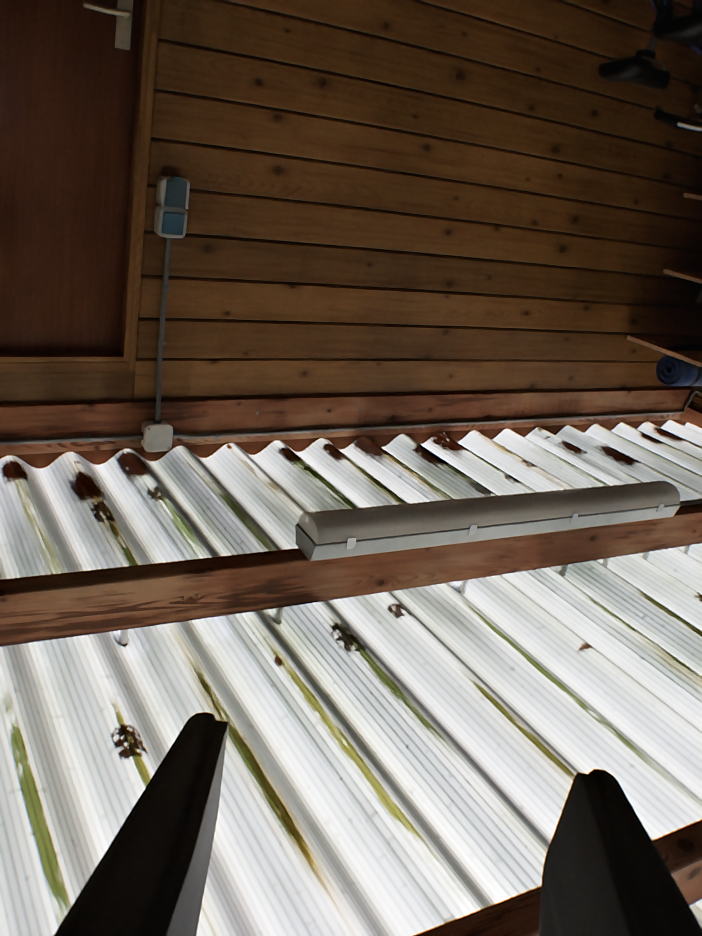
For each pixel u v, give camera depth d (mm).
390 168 2611
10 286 2227
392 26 2414
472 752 1537
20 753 1297
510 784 1468
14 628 1531
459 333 3033
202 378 2591
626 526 2285
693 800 1418
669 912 50
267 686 1603
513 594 2049
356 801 1339
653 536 2368
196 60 2183
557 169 2944
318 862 1189
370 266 2725
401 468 2758
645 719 1669
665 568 2416
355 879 1222
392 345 2904
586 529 2205
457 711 1630
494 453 3102
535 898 1027
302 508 2408
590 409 3543
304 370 2766
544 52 2712
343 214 2597
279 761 1440
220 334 2560
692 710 1748
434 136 2651
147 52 2107
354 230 2640
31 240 2204
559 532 2157
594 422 3592
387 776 1422
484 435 3288
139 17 2102
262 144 2373
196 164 2303
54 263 2260
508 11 2581
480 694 1635
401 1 2394
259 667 1646
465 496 2689
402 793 1396
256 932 1110
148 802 53
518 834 1294
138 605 1639
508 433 3313
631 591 2158
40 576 1567
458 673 1694
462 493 2705
